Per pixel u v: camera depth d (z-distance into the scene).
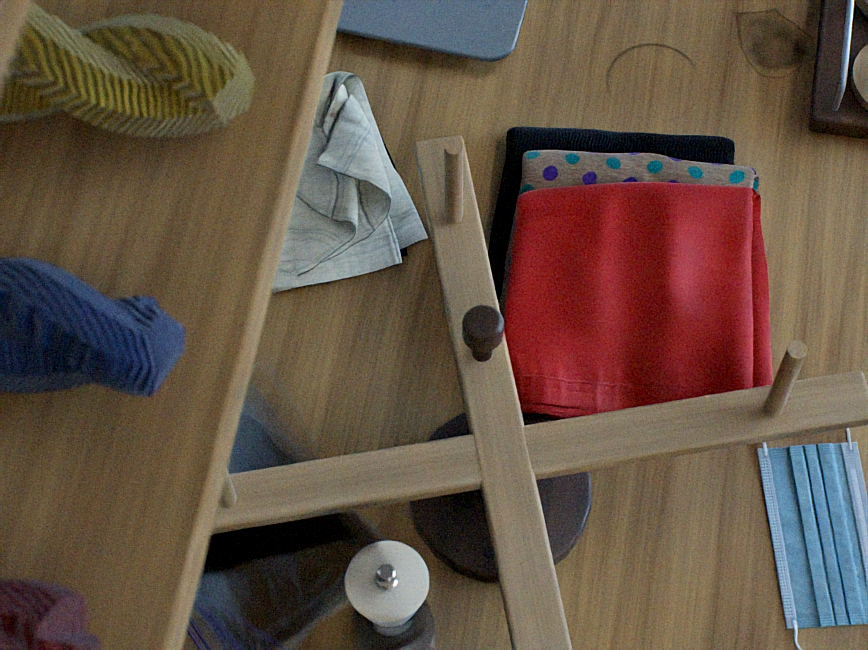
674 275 1.147
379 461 1.060
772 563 1.104
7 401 0.658
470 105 1.262
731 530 1.114
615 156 1.201
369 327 1.183
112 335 0.621
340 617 1.092
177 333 0.636
